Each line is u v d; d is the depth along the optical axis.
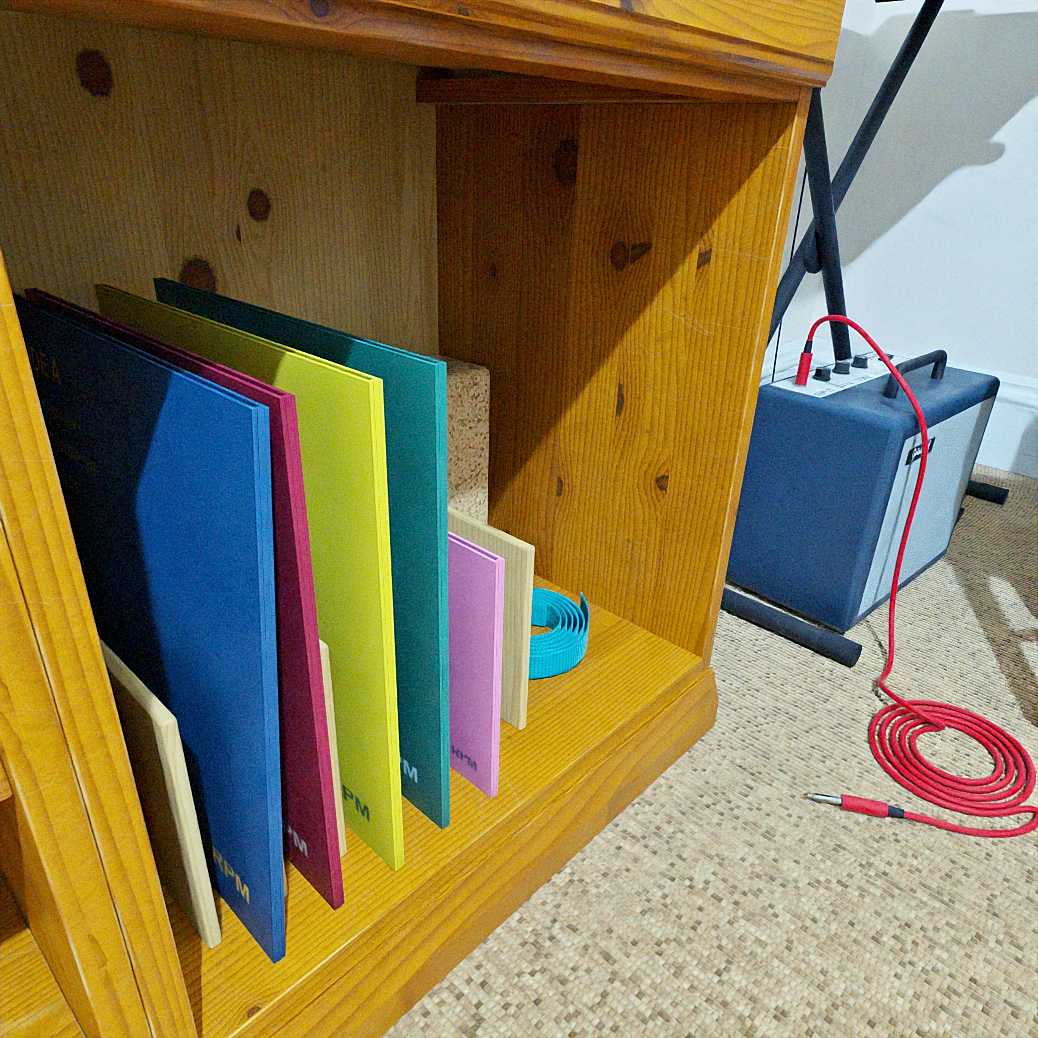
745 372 0.577
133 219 0.557
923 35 1.057
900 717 0.761
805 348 0.846
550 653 0.644
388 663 0.408
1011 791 0.669
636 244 0.609
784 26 0.419
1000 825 0.641
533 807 0.544
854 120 1.409
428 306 0.783
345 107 0.648
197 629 0.389
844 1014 0.495
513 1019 0.484
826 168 0.914
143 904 0.318
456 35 0.293
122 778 0.292
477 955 0.521
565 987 0.503
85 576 0.499
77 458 0.458
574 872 0.583
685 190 0.567
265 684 0.351
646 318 0.623
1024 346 1.332
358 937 0.439
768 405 0.860
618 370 0.658
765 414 0.866
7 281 0.214
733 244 0.554
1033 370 1.334
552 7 0.300
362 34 0.266
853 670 0.828
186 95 0.556
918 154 1.356
